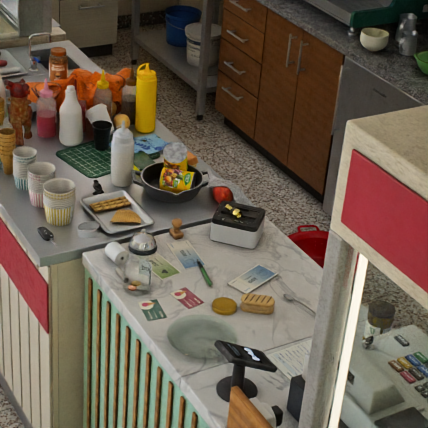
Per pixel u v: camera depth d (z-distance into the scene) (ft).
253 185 16.885
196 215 10.174
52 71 12.612
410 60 14.235
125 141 10.284
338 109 15.137
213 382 7.992
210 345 8.392
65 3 19.962
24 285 10.168
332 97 15.277
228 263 9.467
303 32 15.606
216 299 8.885
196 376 8.040
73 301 9.789
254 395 7.873
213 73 19.177
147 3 22.713
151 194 10.307
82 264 9.619
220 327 8.612
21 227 9.747
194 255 9.537
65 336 9.958
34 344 10.366
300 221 15.988
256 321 8.722
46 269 9.502
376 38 14.216
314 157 16.032
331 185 15.705
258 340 8.496
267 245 9.786
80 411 10.573
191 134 18.356
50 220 9.800
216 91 18.385
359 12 14.609
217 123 18.828
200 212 10.231
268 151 17.221
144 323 8.585
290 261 9.572
